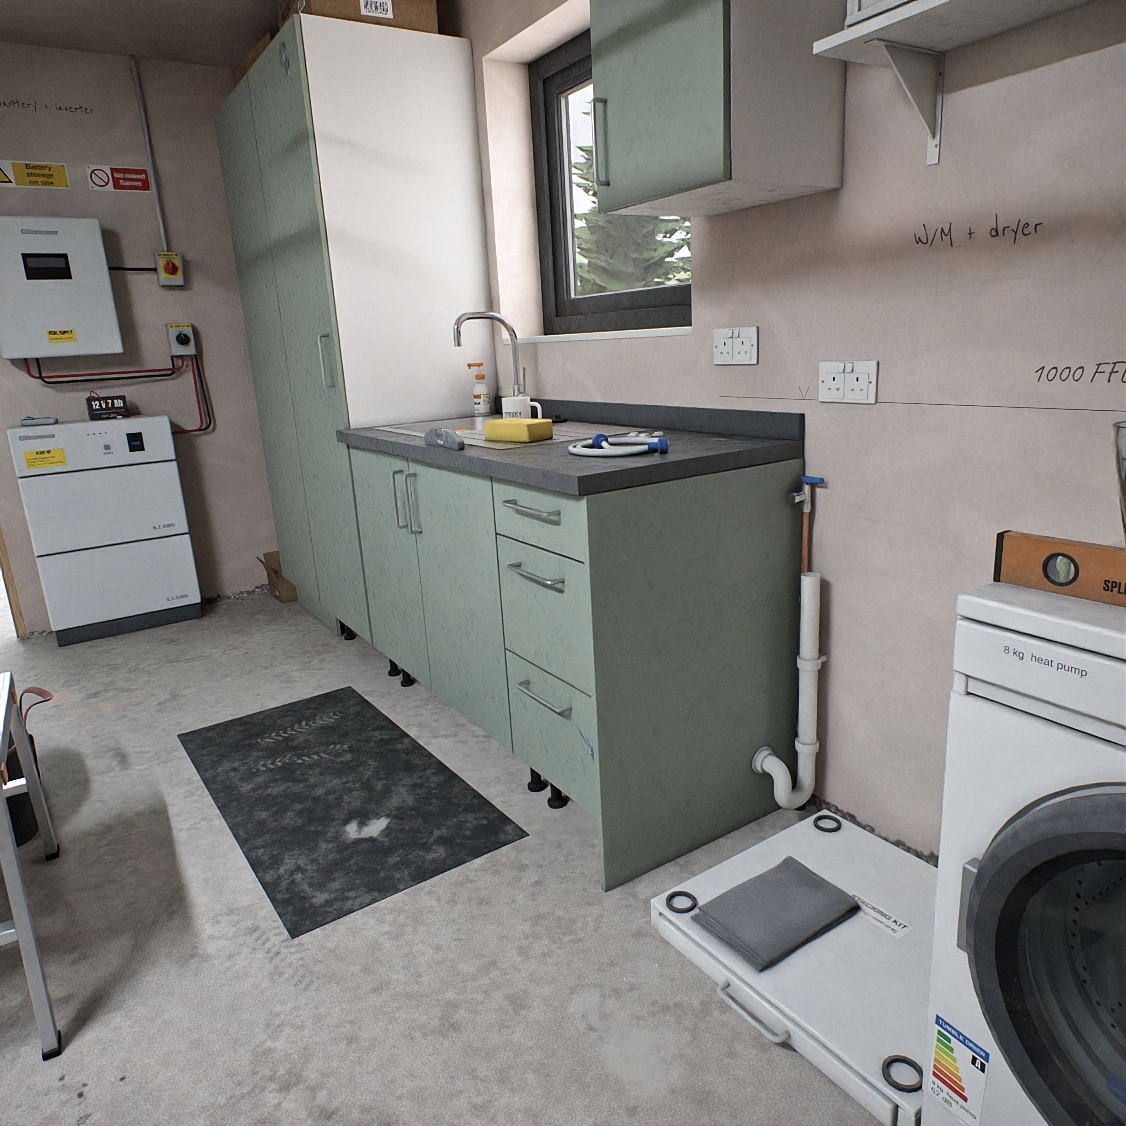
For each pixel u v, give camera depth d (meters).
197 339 3.837
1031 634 0.897
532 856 1.936
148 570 3.691
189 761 2.486
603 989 1.530
